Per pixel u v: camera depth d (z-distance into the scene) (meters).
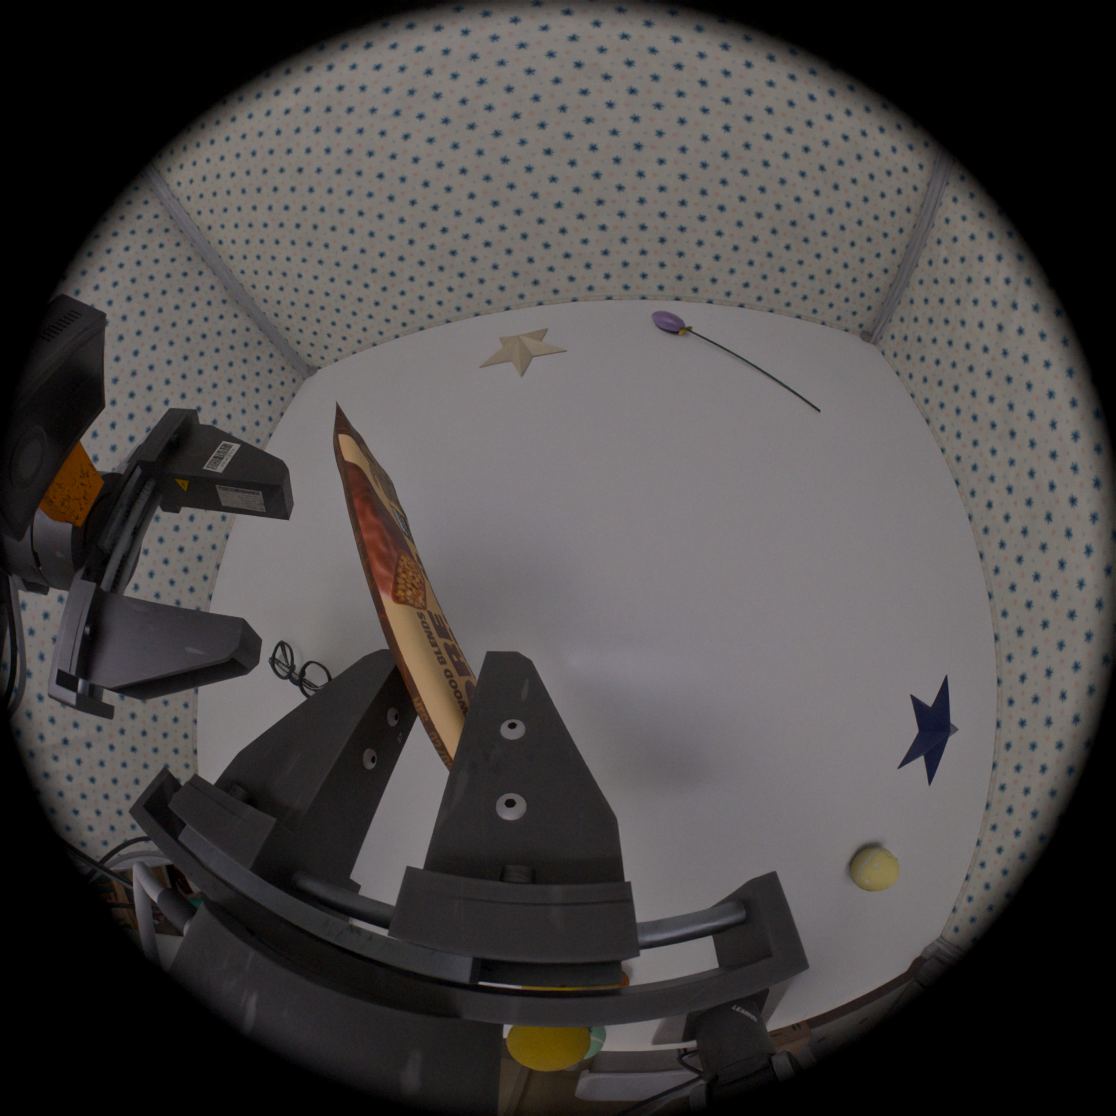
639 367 0.370
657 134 0.156
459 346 0.454
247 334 0.366
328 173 0.166
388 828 0.230
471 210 0.288
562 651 0.270
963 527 0.214
